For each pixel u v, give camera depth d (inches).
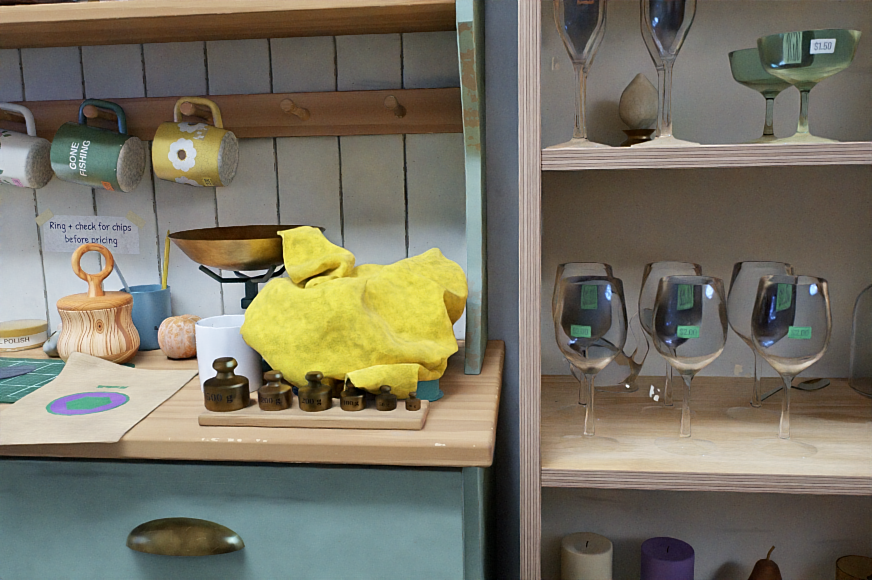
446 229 44.74
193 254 38.01
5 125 46.00
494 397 35.20
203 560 32.68
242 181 45.65
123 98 44.92
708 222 43.23
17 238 47.90
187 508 32.35
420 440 30.09
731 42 41.52
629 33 42.03
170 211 46.47
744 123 42.13
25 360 43.06
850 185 42.05
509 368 46.76
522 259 30.81
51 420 33.15
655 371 44.98
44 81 46.01
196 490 32.16
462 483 30.87
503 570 49.01
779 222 42.79
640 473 31.85
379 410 32.15
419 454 29.93
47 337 47.33
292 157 45.07
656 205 43.40
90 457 31.65
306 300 33.46
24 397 36.01
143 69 45.29
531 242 30.65
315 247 37.75
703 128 42.42
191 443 30.96
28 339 45.84
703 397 40.87
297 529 31.94
